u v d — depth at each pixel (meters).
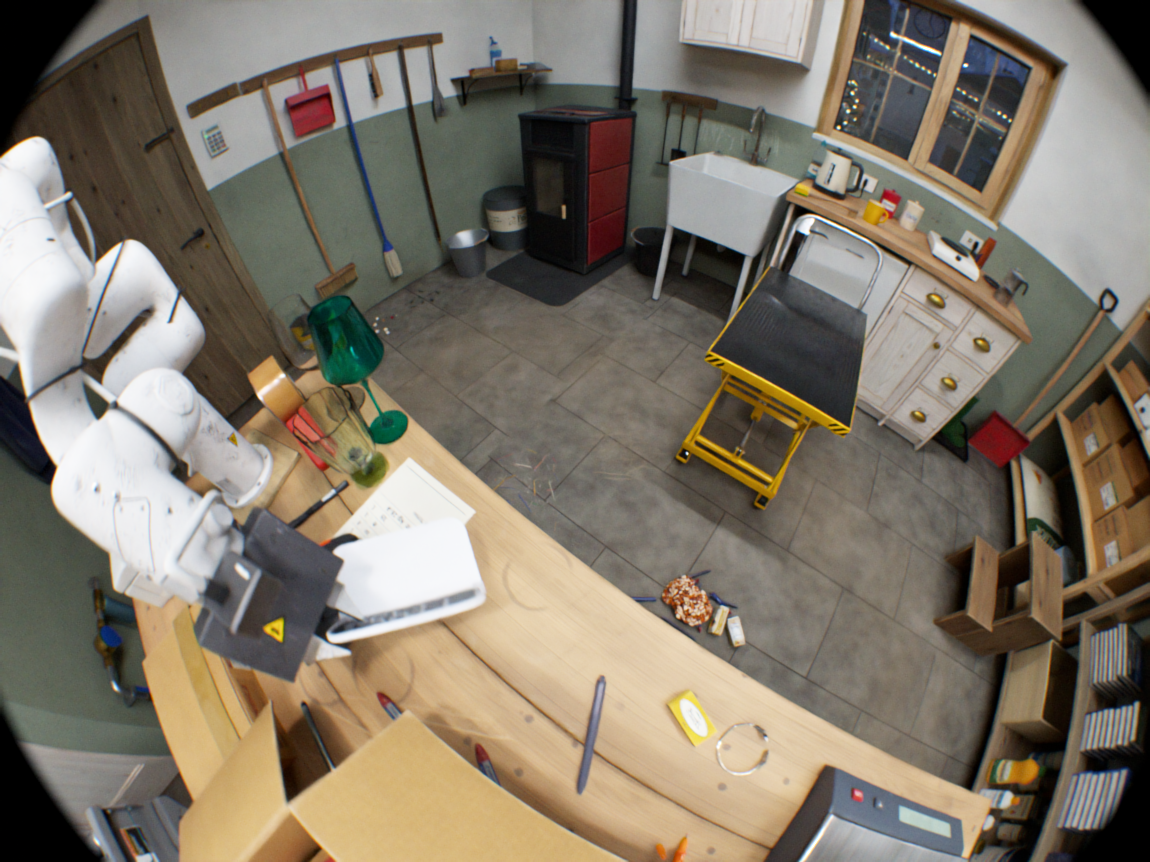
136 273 0.208
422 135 1.717
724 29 1.019
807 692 0.955
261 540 0.209
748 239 1.523
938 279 1.026
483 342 1.936
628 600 0.415
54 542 0.383
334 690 0.322
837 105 1.218
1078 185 0.479
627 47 1.444
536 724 0.326
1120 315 0.555
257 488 0.454
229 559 0.152
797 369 0.959
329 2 0.755
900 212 1.302
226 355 1.458
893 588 1.145
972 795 0.180
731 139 1.638
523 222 2.419
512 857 0.156
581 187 1.829
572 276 2.331
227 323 1.385
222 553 0.172
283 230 1.408
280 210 1.330
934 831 0.150
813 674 0.990
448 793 0.190
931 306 1.114
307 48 0.869
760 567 1.243
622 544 1.305
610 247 2.350
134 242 0.199
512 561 0.441
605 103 1.889
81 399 0.129
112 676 0.352
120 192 0.561
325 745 0.277
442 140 1.842
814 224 1.273
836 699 0.923
